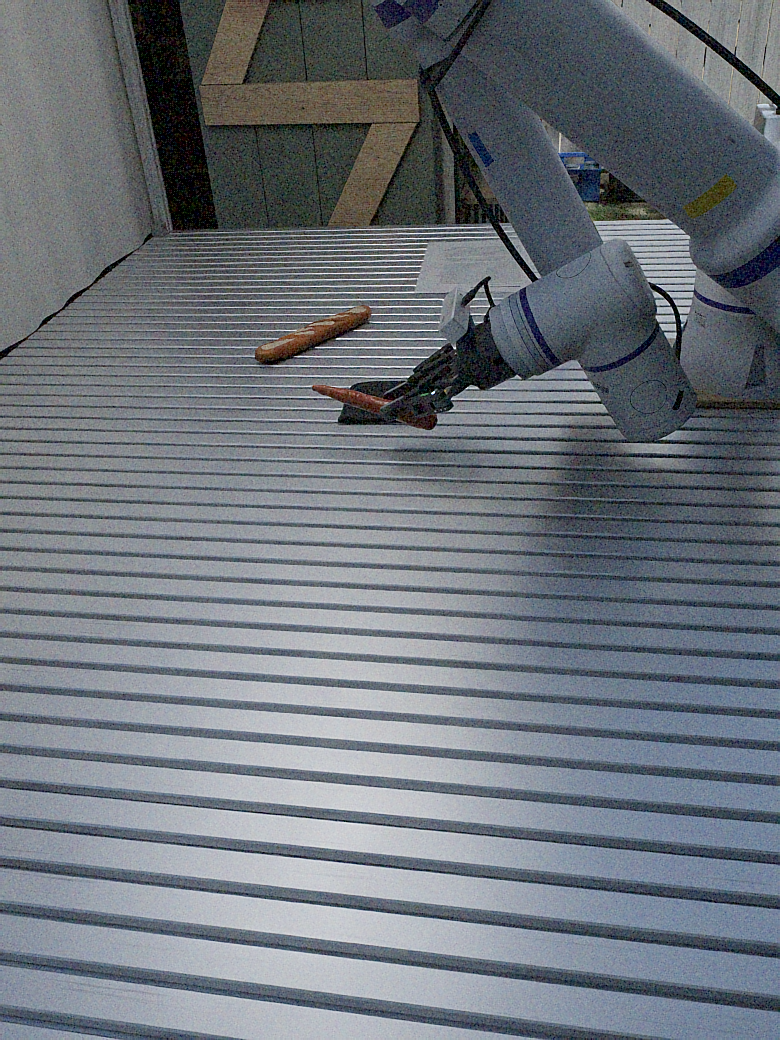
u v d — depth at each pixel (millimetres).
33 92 1618
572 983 600
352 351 1459
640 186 930
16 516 1112
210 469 1175
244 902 653
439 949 613
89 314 1685
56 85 1692
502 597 918
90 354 1525
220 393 1363
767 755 730
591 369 1054
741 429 1169
